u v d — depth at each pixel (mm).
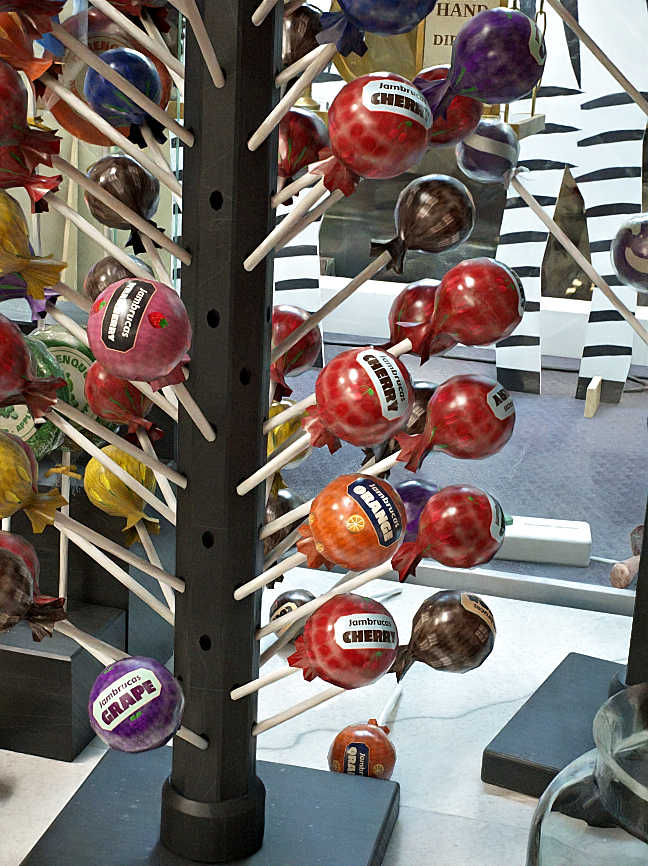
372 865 566
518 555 993
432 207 540
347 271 4019
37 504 492
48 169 1396
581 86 1350
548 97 1363
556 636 828
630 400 1451
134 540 607
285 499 624
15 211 453
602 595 891
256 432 518
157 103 568
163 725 451
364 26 408
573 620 852
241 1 470
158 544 736
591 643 821
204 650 546
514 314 484
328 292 1692
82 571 707
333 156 437
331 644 454
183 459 524
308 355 602
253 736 560
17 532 712
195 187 492
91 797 602
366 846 576
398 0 397
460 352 1628
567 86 1355
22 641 662
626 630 841
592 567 993
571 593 896
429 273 3975
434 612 520
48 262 471
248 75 478
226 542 524
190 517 525
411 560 521
